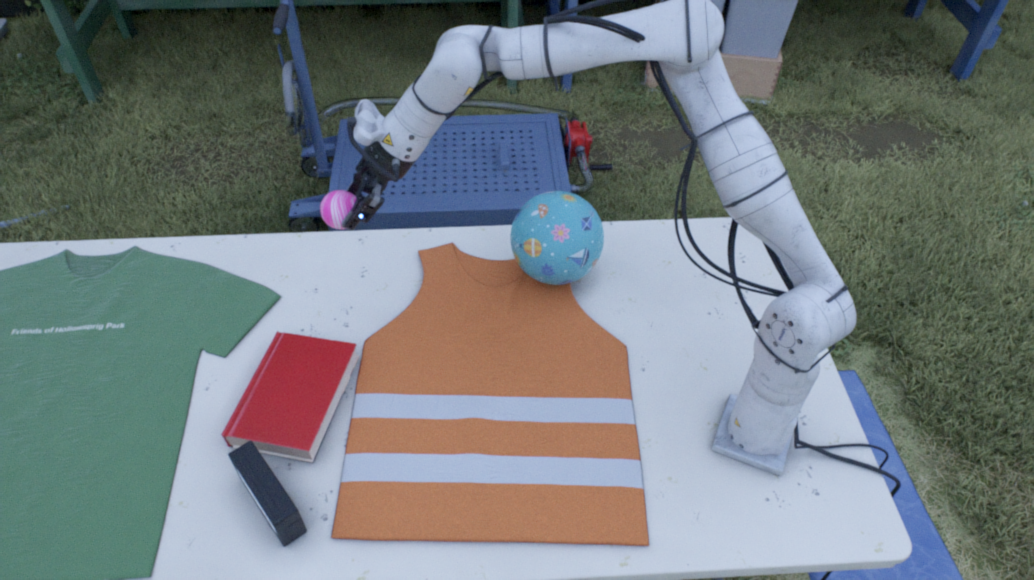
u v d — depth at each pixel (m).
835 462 1.229
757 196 0.996
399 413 1.278
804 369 1.030
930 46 3.491
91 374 1.334
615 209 2.741
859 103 3.191
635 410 1.295
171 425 1.266
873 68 3.380
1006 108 3.135
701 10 0.972
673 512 1.169
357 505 1.165
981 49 3.213
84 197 2.712
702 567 1.111
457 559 1.118
